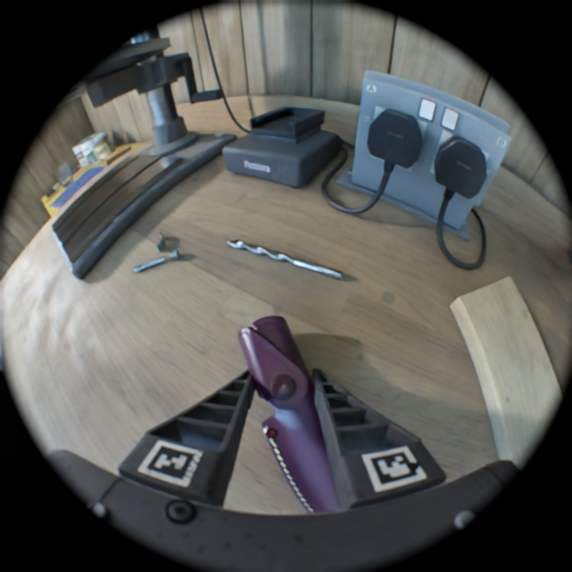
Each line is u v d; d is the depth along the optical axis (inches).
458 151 4.75
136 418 5.31
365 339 6.71
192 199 10.87
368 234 9.04
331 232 9.11
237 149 10.06
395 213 9.84
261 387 5.03
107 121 23.11
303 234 9.07
